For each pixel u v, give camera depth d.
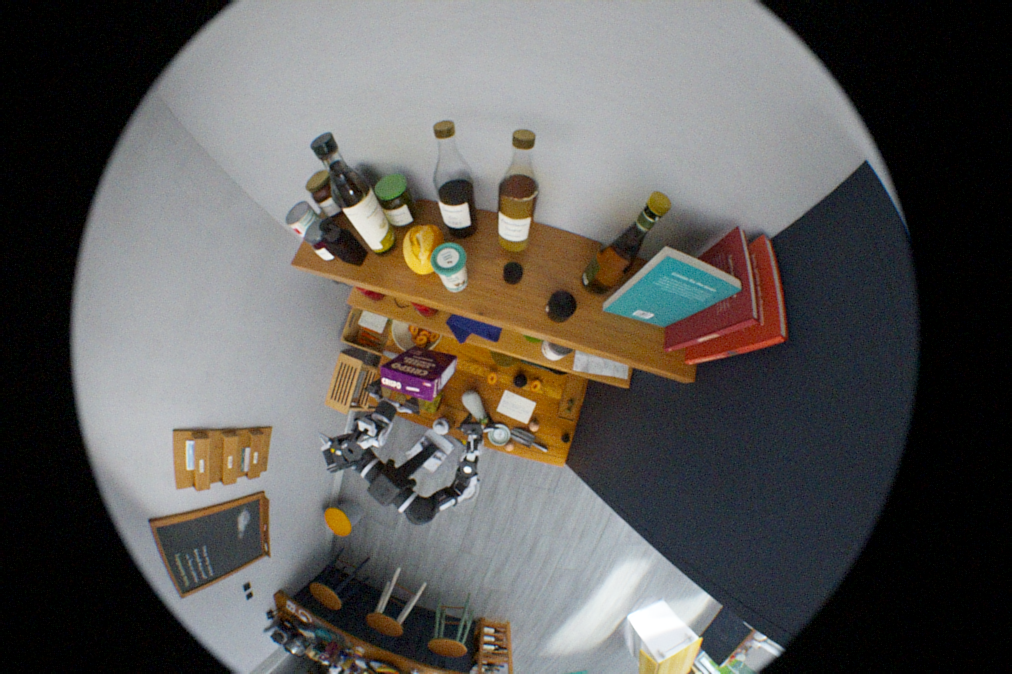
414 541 1.692
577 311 0.448
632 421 0.628
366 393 1.756
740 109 0.110
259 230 0.690
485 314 0.447
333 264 0.477
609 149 0.274
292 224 0.393
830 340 0.117
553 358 0.700
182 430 0.404
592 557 1.634
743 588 0.093
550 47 0.153
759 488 0.174
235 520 0.601
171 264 0.319
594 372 0.718
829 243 0.109
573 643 1.294
